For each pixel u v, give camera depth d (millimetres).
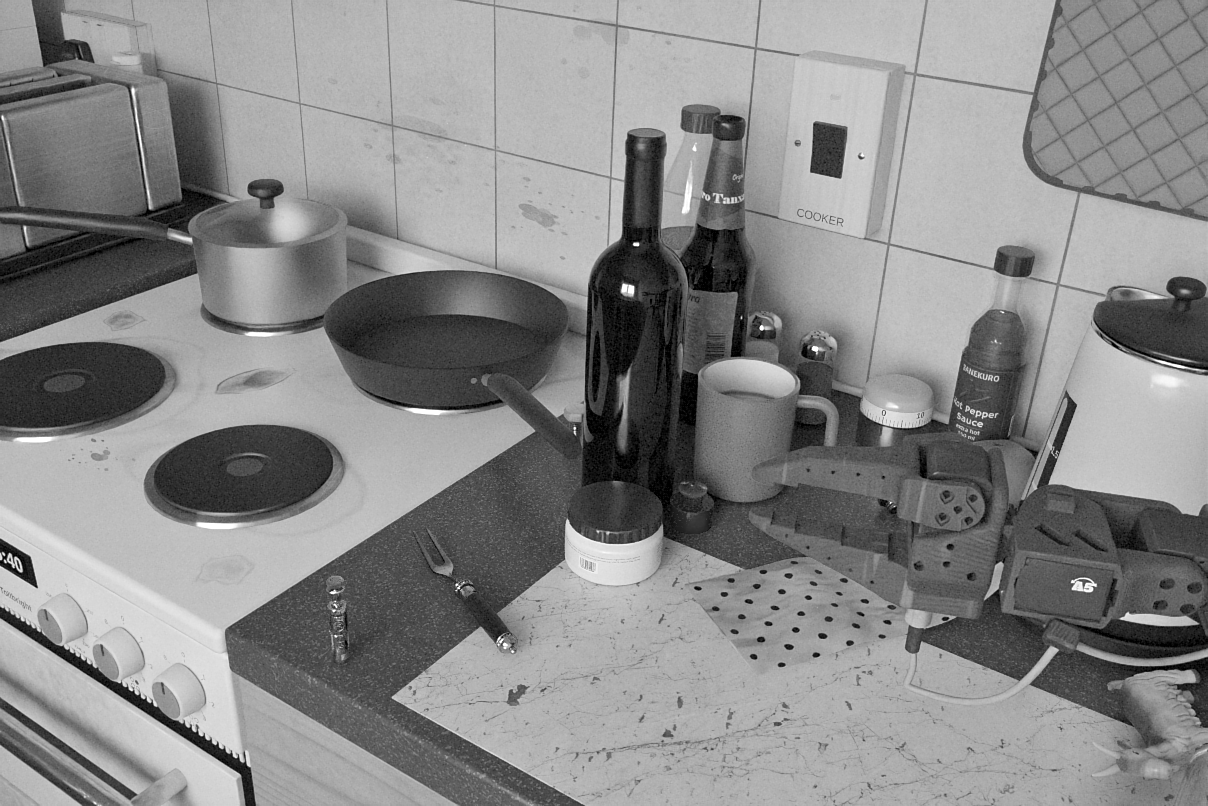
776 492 970
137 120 1385
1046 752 724
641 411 888
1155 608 455
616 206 1230
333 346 1120
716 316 1013
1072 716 753
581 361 1215
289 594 837
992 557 464
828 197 1047
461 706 740
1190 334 744
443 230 1383
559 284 1313
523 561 882
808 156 1043
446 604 833
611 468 914
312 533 925
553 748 711
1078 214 970
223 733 870
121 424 1063
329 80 1398
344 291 1297
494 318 1268
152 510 945
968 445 487
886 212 1064
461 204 1352
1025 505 474
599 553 843
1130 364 748
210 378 1151
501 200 1316
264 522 933
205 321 1266
